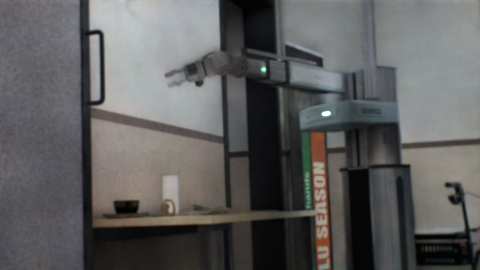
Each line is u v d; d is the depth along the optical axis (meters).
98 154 2.724
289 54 4.348
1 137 1.415
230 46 5.093
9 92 1.445
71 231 1.590
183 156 3.447
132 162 2.969
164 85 3.307
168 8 3.410
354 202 3.251
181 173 3.412
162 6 3.349
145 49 3.154
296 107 4.362
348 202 3.286
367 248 3.171
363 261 3.191
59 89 1.591
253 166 4.953
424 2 4.864
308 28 5.109
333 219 4.929
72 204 1.601
